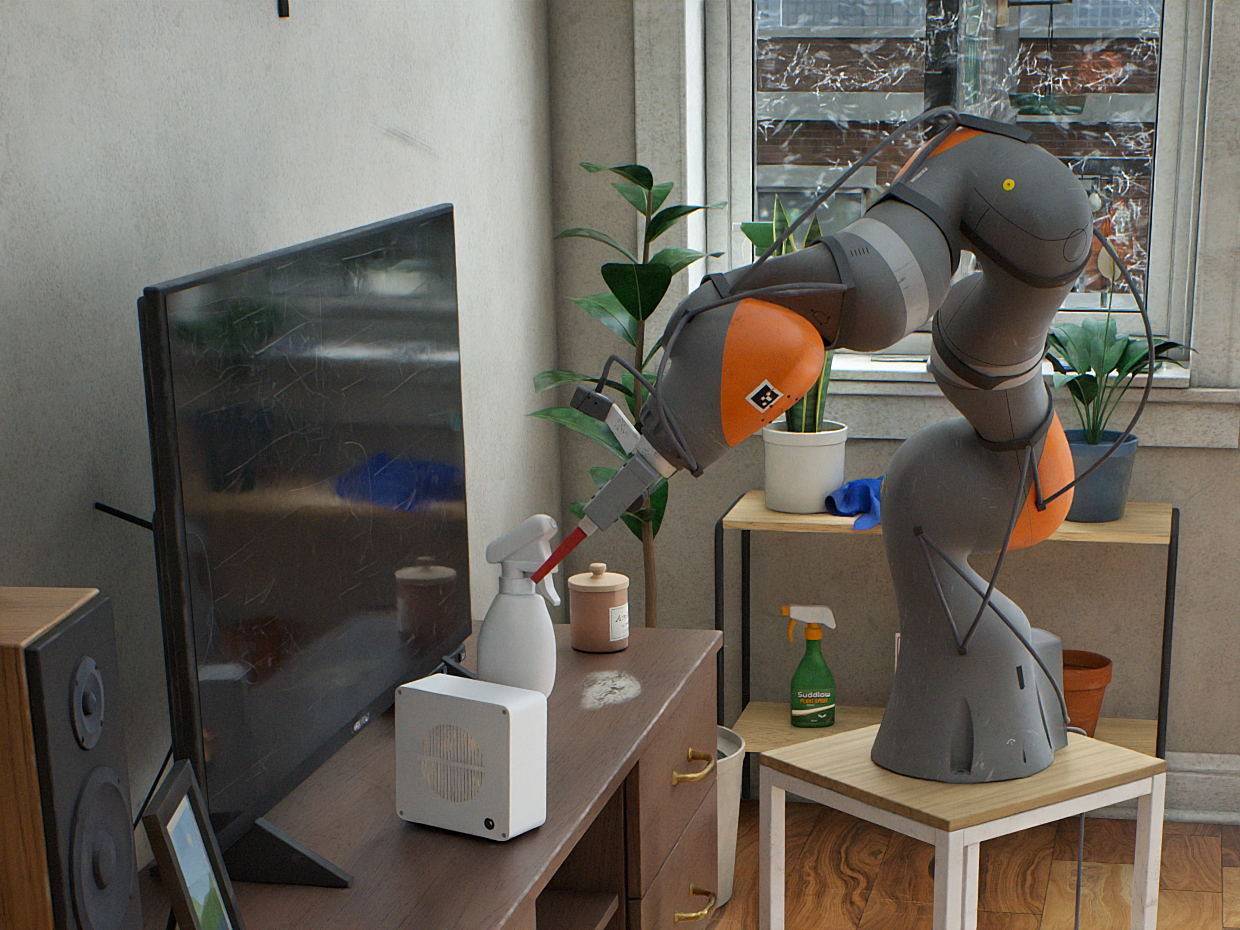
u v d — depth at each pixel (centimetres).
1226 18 411.8
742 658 461.5
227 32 290.9
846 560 456.6
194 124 282.9
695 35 435.6
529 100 423.4
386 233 286.4
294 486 261.4
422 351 302.6
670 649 349.6
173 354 228.2
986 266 280.6
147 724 279.6
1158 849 328.6
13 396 243.0
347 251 273.6
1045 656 324.6
